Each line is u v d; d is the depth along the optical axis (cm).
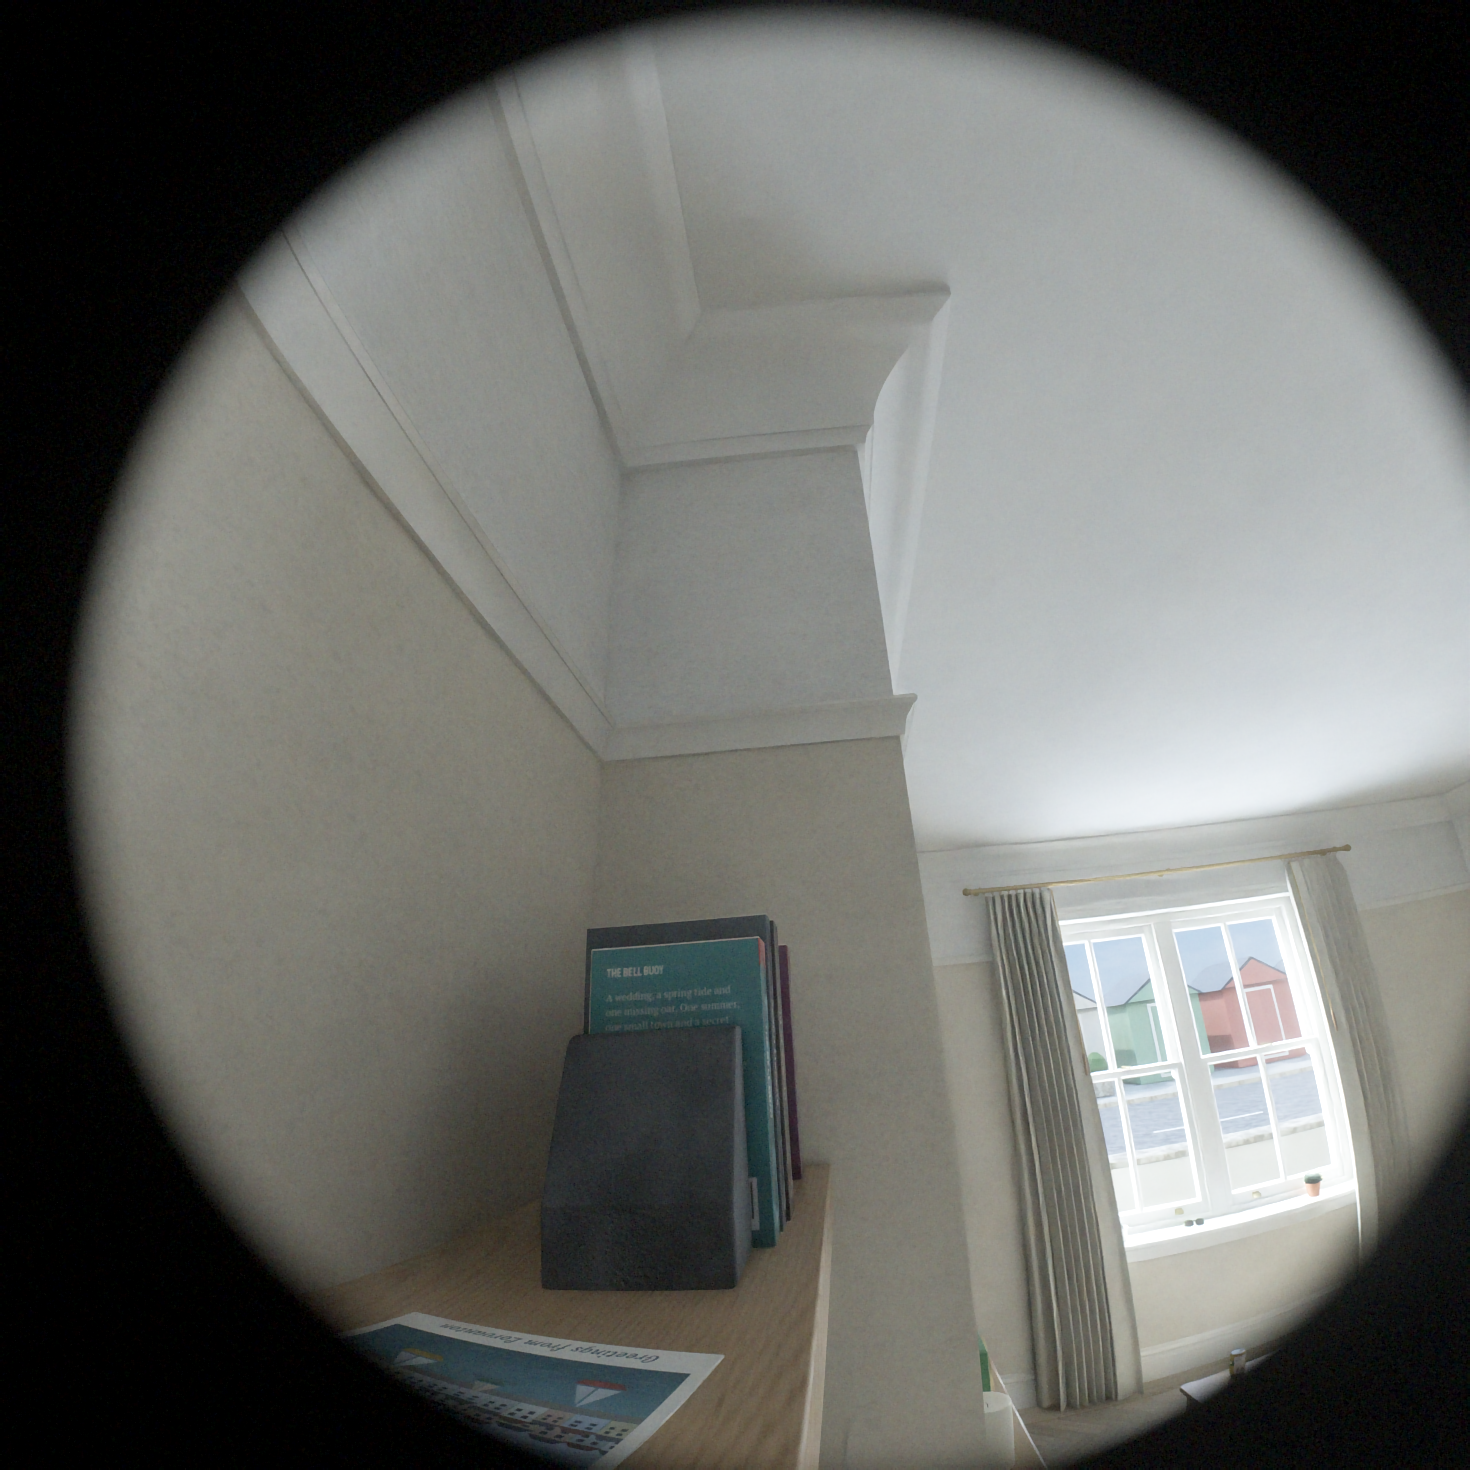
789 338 90.6
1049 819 336.5
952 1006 356.3
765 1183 36.0
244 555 27.2
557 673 62.9
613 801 75.3
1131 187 74.2
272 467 28.9
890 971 66.5
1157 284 87.2
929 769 258.3
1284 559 149.2
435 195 43.2
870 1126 60.8
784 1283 29.0
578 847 67.8
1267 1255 293.6
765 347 91.4
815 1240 35.6
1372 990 330.1
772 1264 31.9
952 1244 56.3
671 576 88.0
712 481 94.8
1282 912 383.7
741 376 94.0
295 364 29.3
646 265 78.6
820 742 76.8
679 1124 33.0
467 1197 39.7
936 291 88.2
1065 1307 281.9
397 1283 27.8
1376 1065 313.0
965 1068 343.2
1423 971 345.3
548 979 57.3
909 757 245.4
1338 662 200.0
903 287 87.4
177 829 22.8
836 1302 54.7
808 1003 65.6
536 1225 40.8
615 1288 28.7
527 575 60.4
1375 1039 319.6
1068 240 81.4
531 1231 39.3
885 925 68.4
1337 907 348.7
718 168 71.2
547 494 66.6
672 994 40.5
